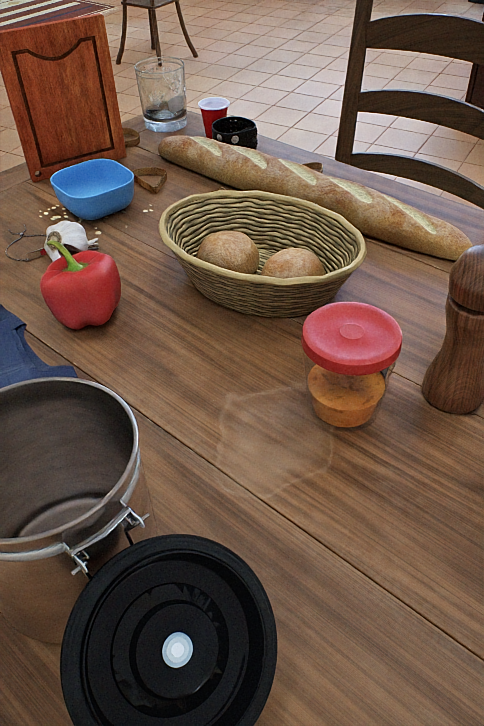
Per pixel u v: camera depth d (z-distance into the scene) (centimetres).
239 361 63.8
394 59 356.1
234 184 89.6
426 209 85.3
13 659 42.5
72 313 64.7
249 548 48.3
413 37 113.9
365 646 42.7
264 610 39.7
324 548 48.2
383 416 57.9
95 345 66.1
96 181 89.9
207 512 50.8
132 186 84.2
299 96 317.9
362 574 46.6
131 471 37.8
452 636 43.1
